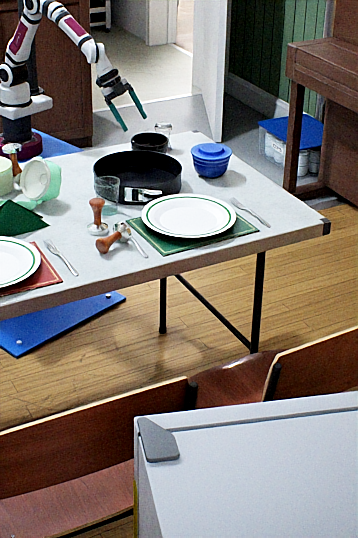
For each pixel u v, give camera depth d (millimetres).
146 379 2986
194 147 2690
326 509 1340
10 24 4266
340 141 4071
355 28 3811
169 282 3544
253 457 1439
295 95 3937
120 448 1707
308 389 1867
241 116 5216
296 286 3526
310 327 3270
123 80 2706
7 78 2952
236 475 1402
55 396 2902
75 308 3342
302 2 4703
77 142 4743
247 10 5196
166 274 2237
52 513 1864
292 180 4138
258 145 4822
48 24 4357
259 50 5169
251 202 2534
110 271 2184
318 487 1381
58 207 2495
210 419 1522
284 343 3179
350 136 3997
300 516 1327
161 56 6265
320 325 3282
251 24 5189
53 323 3251
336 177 4155
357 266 3670
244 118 5187
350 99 3547
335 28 3934
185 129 5023
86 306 3355
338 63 3602
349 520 1321
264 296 3457
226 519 1321
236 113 5259
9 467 1599
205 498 1358
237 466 1420
